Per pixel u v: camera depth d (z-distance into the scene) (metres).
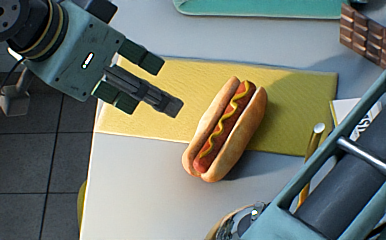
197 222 1.105
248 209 0.910
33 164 2.385
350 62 1.270
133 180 1.155
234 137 1.134
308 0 1.315
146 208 1.124
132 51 1.055
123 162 1.175
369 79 1.246
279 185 1.135
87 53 0.926
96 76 0.945
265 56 1.288
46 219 2.263
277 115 1.209
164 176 1.156
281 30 1.322
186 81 1.260
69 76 0.925
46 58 0.924
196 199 1.129
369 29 1.234
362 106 0.593
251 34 1.320
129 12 1.369
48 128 2.467
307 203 0.577
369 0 1.355
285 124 1.197
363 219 0.549
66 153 2.403
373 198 0.553
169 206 1.124
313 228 0.559
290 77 1.253
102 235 1.101
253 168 1.155
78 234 2.226
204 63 1.281
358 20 1.237
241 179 1.145
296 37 1.310
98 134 1.210
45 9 0.893
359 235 0.549
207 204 1.122
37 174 2.361
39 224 2.253
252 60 1.285
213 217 1.109
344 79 1.249
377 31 1.220
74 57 0.919
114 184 1.152
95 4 0.943
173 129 1.205
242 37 1.317
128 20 1.357
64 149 2.413
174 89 1.252
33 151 2.415
